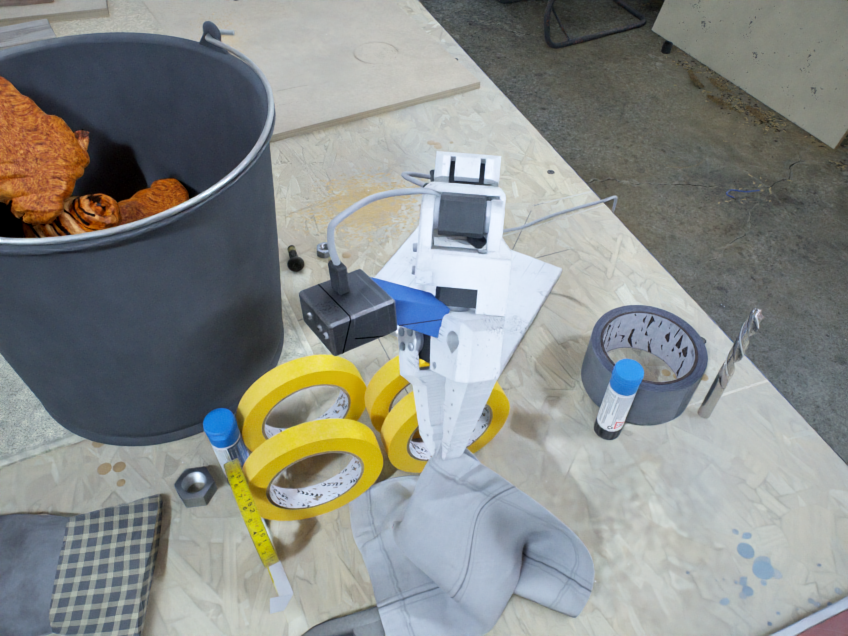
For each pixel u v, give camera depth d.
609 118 2.845
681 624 0.577
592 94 2.965
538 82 3.021
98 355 0.556
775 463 0.680
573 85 3.011
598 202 0.937
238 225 0.552
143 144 0.727
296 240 0.878
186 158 0.736
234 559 0.604
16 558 0.576
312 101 1.071
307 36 1.207
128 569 0.572
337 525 0.627
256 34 1.207
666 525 0.634
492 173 0.567
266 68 1.133
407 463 0.634
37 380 0.601
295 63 1.145
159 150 0.732
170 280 0.526
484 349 0.440
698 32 3.143
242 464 0.623
